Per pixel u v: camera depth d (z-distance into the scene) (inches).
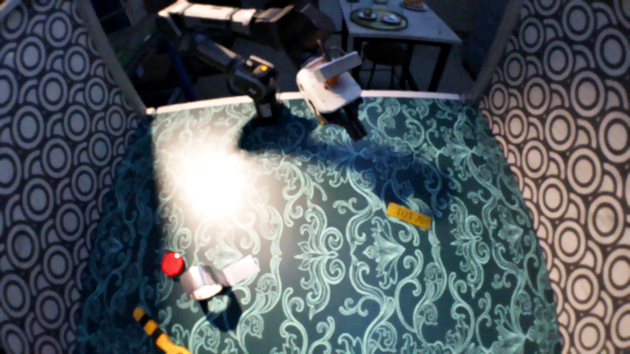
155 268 17.51
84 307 14.56
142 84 54.67
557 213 15.76
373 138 24.95
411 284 17.02
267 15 16.30
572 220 13.93
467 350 13.72
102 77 19.71
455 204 20.63
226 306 16.21
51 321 10.44
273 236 19.43
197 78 82.81
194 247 18.75
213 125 26.50
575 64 12.19
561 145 15.21
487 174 22.34
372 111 27.18
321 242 19.14
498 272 16.87
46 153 13.10
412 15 48.03
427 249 18.50
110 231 19.14
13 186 9.32
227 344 14.60
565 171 14.89
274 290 17.03
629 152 8.23
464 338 14.28
